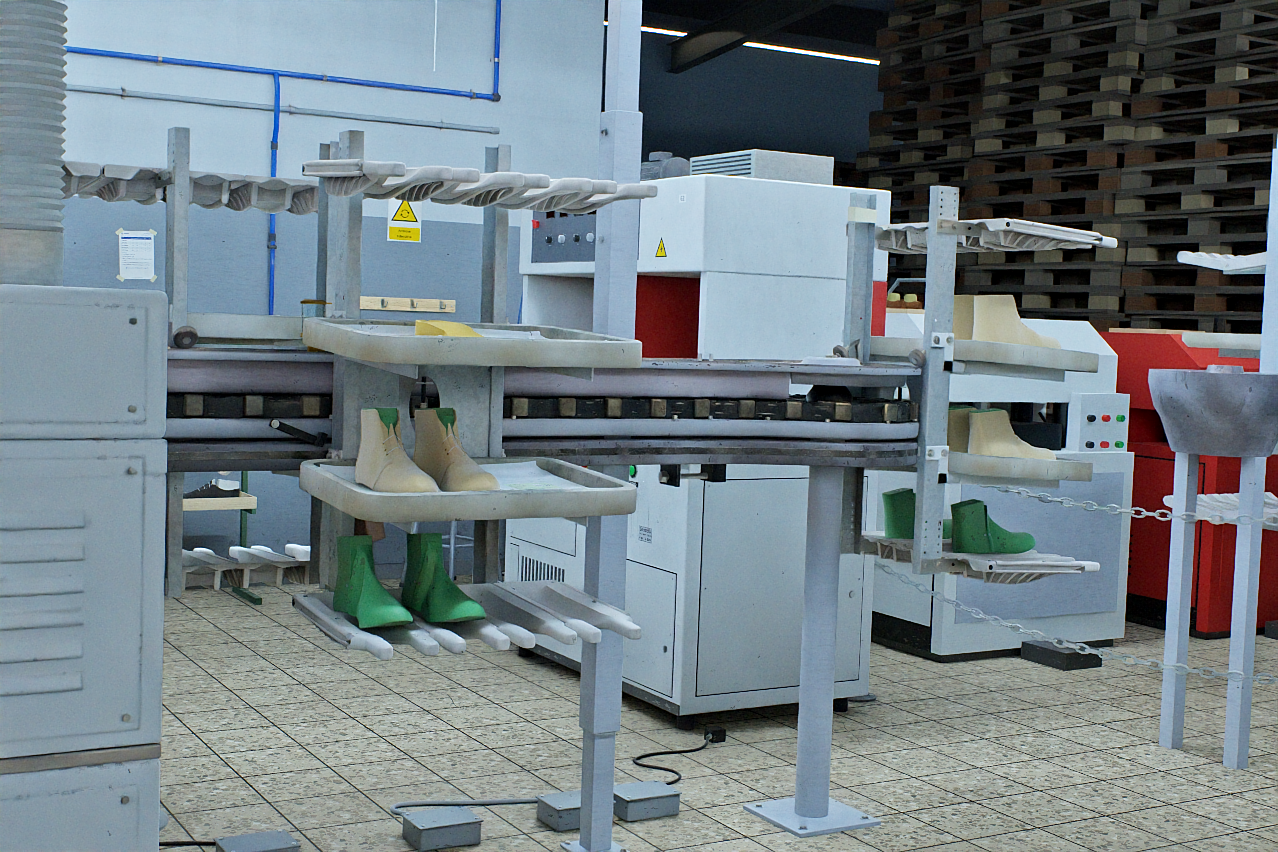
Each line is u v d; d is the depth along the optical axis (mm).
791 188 5055
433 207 7702
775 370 3886
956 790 4496
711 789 4418
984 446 4167
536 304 6030
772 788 4449
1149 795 4516
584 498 3093
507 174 2951
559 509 3068
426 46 7625
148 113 6995
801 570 5180
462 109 7741
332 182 3113
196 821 3982
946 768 4719
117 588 1378
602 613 3259
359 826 3990
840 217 5161
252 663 5773
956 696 5659
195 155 7111
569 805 4029
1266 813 4384
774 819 4131
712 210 4912
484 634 3037
